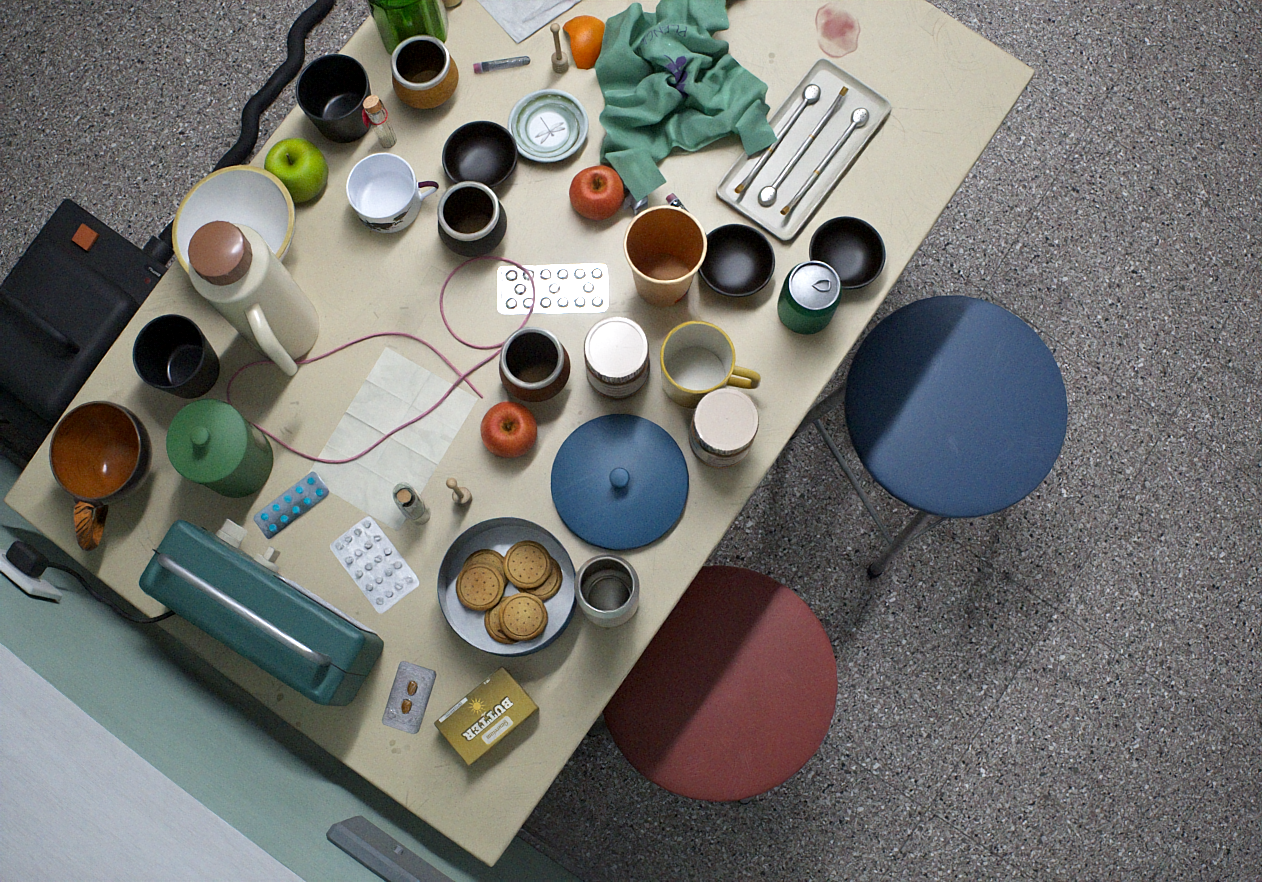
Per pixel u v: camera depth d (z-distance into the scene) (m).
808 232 1.670
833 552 2.352
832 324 1.652
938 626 2.334
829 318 1.601
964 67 1.710
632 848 2.269
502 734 1.531
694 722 1.854
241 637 1.450
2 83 2.484
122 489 1.518
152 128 2.468
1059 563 2.353
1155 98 2.499
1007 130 2.482
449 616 1.570
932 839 2.275
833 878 2.263
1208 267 2.445
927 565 2.350
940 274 2.435
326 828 1.334
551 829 2.272
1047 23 2.520
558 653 1.586
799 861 2.268
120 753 1.075
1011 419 1.926
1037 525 2.363
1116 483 2.377
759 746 1.849
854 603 2.339
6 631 1.175
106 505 1.540
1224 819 2.282
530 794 1.559
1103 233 2.452
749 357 1.644
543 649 1.586
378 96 1.695
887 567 2.349
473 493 1.615
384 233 1.665
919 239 1.671
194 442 1.465
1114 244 2.449
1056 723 2.308
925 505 1.907
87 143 2.463
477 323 1.648
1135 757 2.299
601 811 2.278
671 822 2.276
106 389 1.631
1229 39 2.523
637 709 1.855
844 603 2.339
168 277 1.654
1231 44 2.522
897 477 1.909
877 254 1.641
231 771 1.289
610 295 1.655
